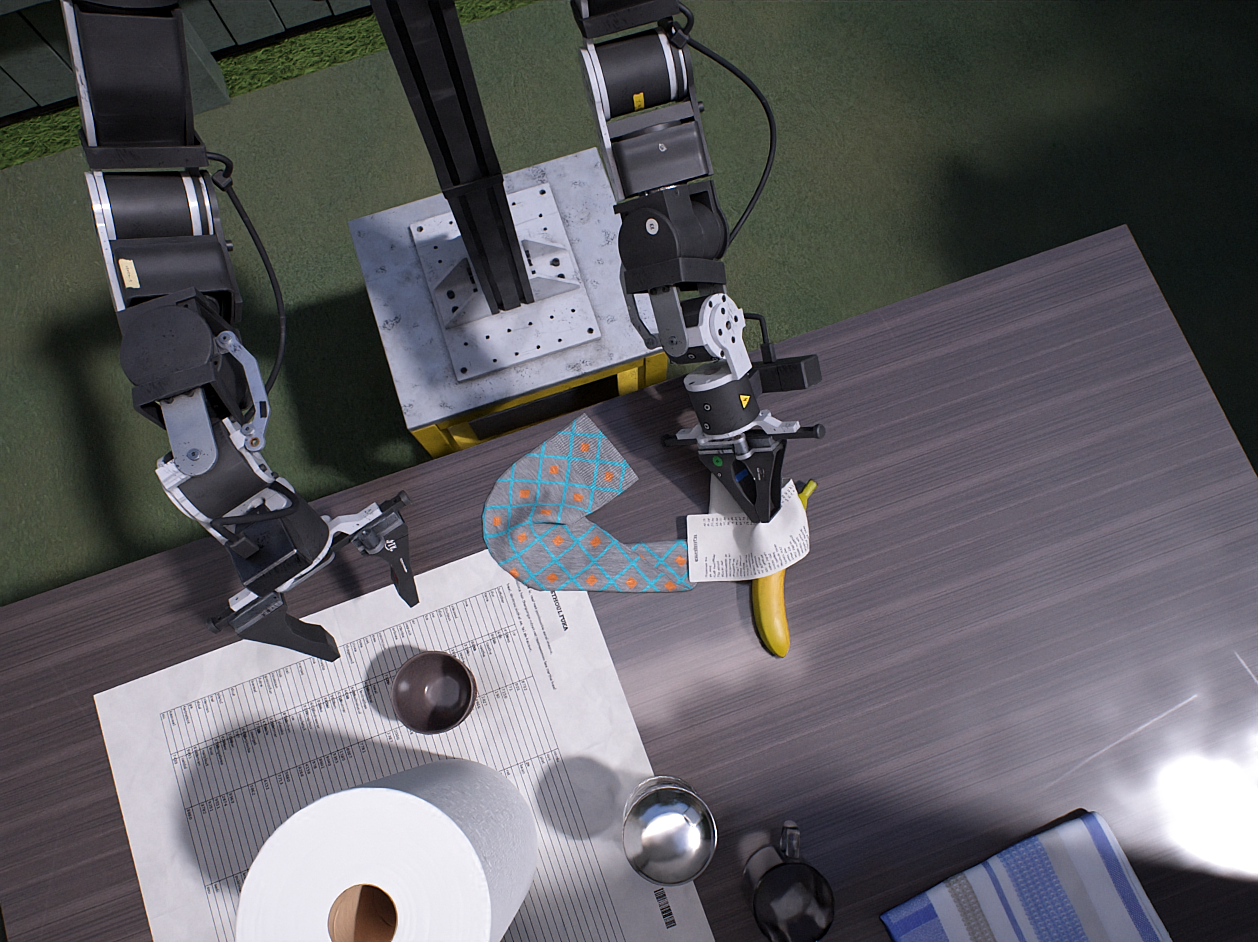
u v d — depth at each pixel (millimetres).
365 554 723
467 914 590
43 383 1714
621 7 702
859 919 848
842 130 1827
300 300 1749
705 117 1833
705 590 914
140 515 1659
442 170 891
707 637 904
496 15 1886
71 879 857
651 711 889
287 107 1840
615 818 867
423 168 1810
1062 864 846
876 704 890
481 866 596
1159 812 868
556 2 1892
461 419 1238
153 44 595
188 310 629
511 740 883
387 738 884
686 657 900
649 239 752
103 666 899
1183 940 844
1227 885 854
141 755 881
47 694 894
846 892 853
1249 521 929
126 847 863
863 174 1805
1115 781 874
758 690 893
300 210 1790
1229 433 949
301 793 873
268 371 1718
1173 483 937
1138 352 968
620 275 805
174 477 608
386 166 1811
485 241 1042
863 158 1813
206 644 904
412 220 1267
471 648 902
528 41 1872
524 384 1215
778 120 1832
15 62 1685
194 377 613
